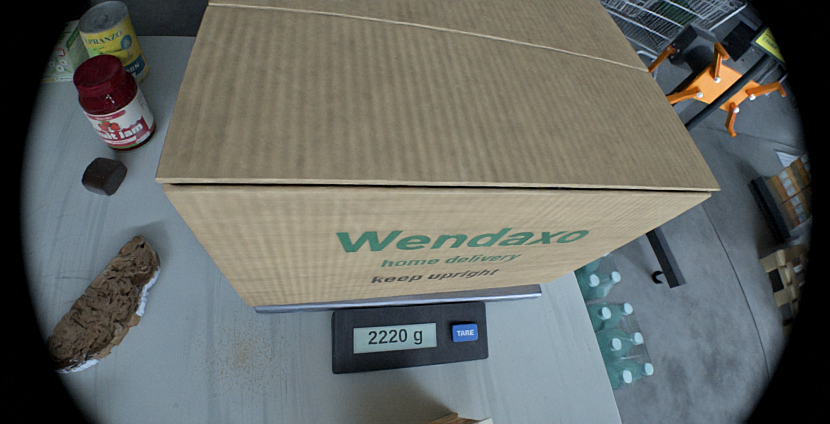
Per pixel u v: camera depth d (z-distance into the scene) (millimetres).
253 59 178
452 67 217
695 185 229
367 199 173
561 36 278
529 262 330
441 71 212
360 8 224
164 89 476
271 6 204
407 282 332
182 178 137
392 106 187
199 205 155
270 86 172
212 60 171
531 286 429
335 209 178
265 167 149
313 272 265
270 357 352
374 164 165
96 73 331
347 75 190
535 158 196
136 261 346
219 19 187
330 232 203
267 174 148
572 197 207
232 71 171
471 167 180
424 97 197
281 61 183
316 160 158
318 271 264
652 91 277
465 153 184
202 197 149
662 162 230
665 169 227
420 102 194
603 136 224
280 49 187
